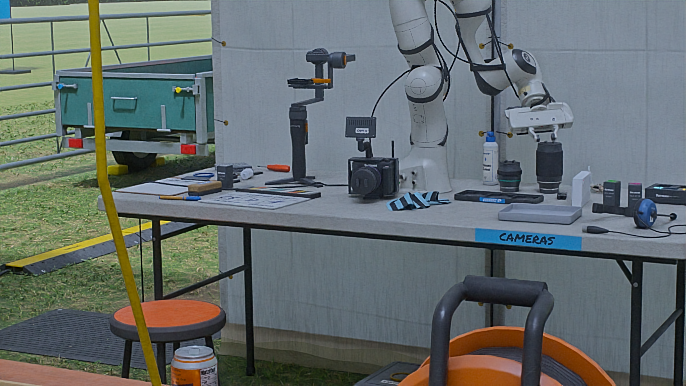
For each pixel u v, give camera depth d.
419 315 4.398
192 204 3.735
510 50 3.903
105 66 8.987
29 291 5.814
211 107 8.203
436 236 3.384
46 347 4.882
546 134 4.089
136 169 9.532
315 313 4.589
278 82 4.517
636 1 3.894
